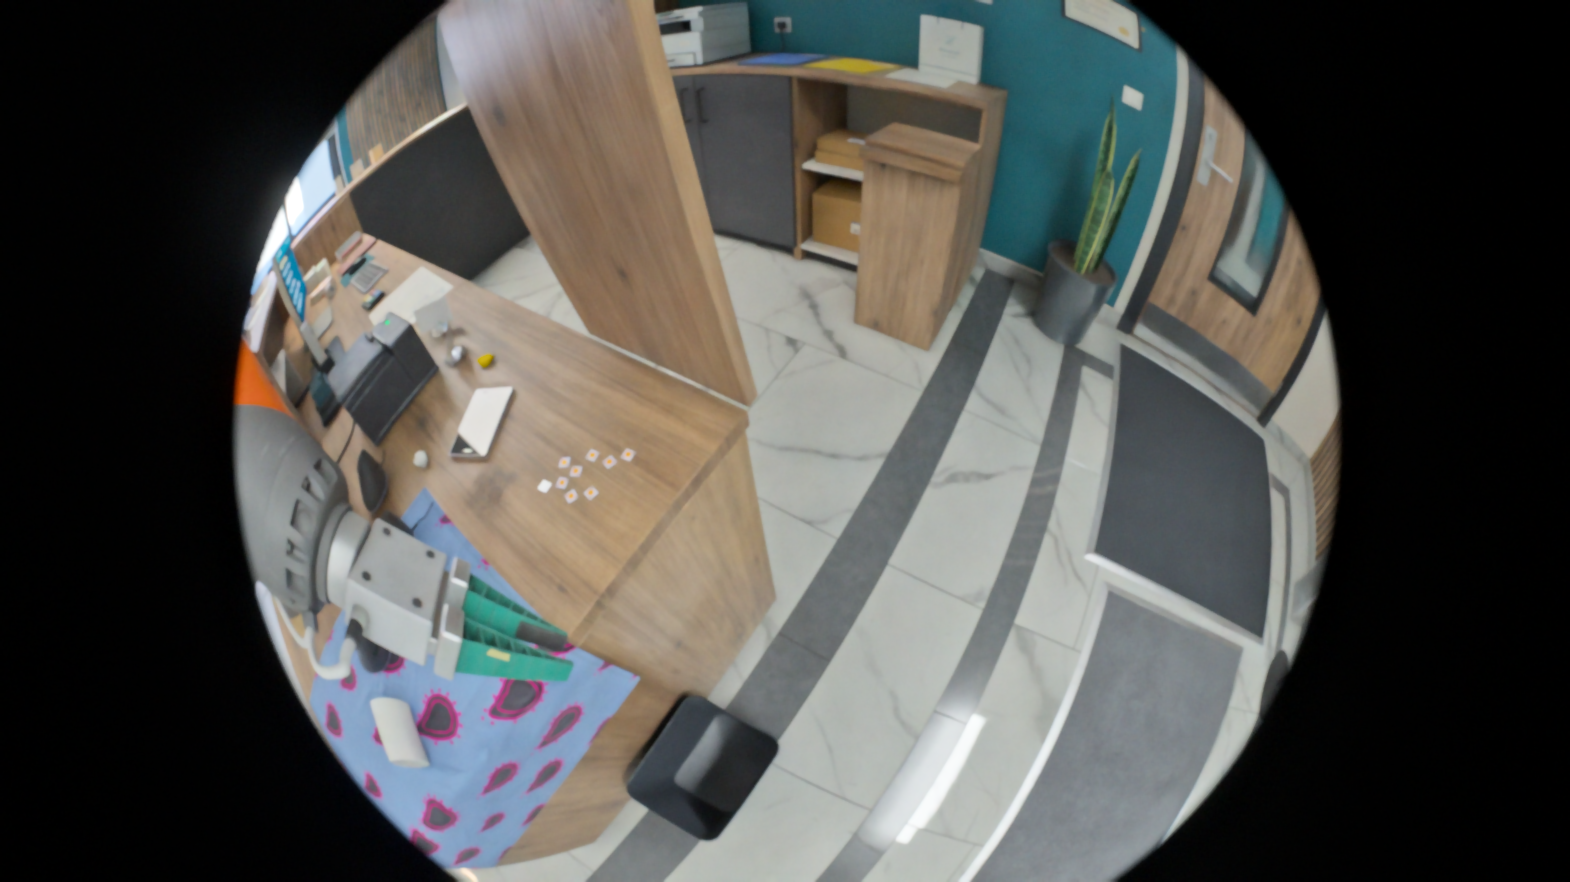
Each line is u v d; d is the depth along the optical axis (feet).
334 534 0.468
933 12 3.776
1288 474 4.002
